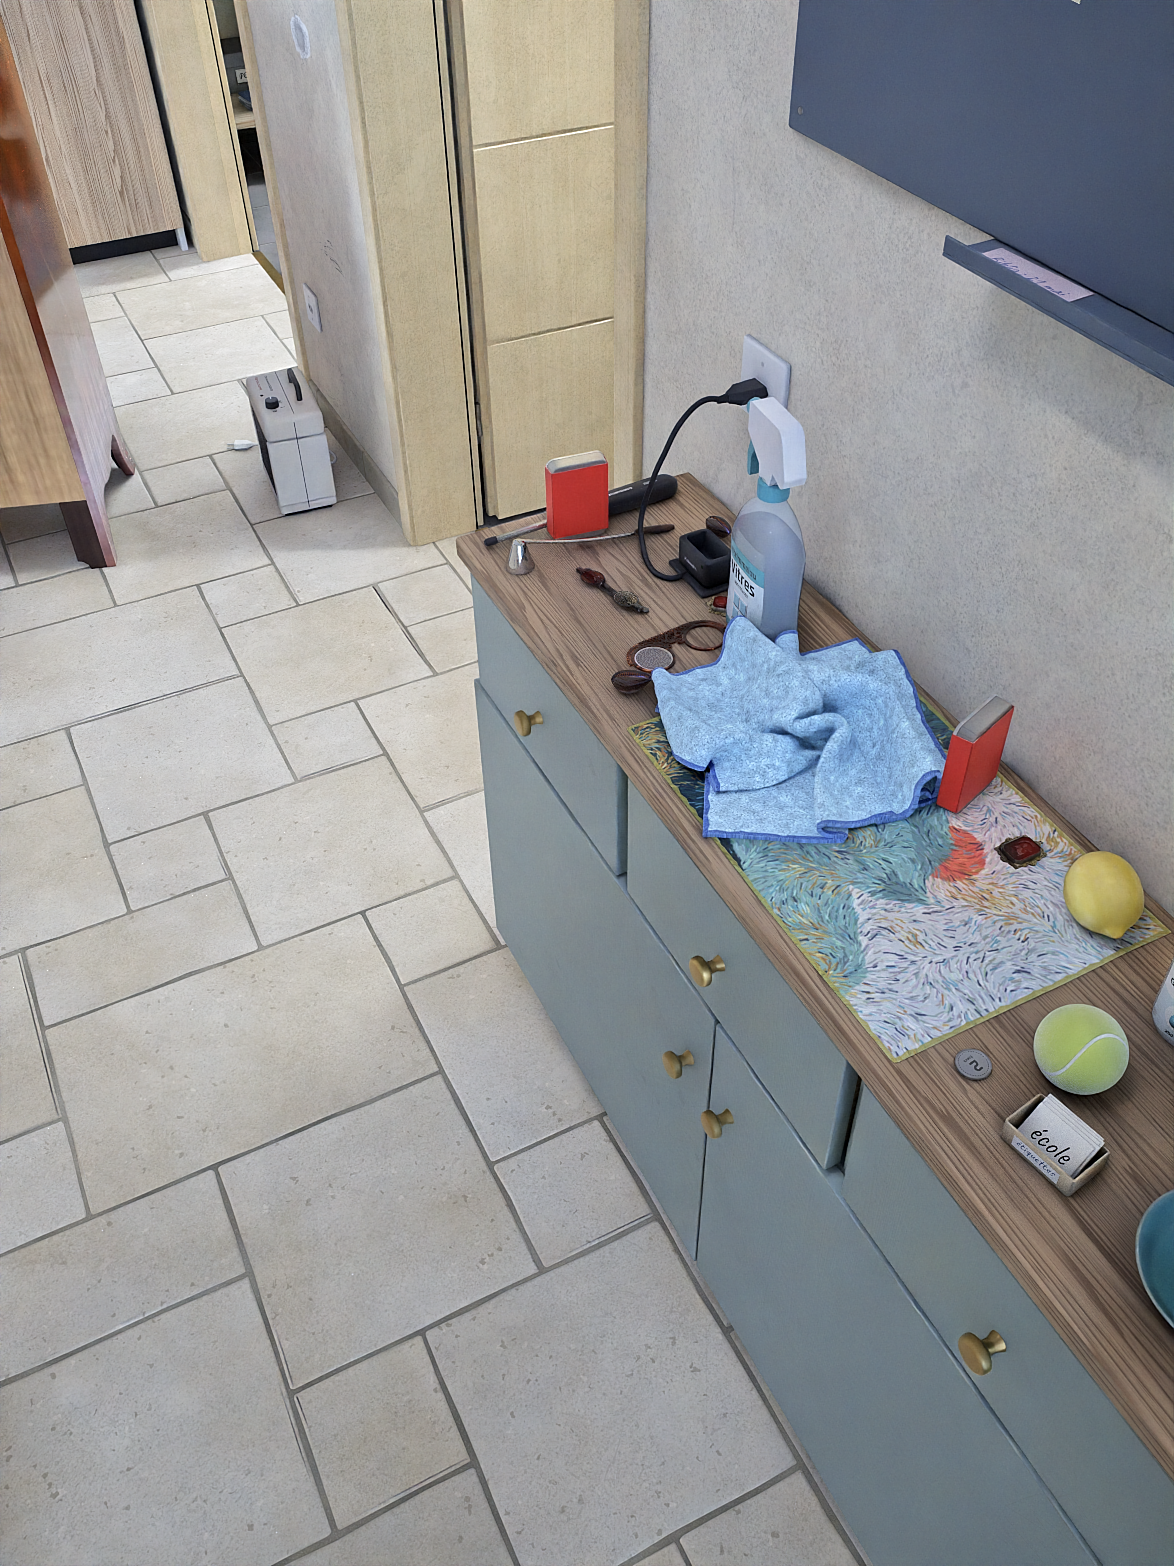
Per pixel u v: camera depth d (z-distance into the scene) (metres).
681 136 1.483
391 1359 1.690
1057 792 1.256
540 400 2.910
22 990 2.121
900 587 1.378
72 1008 2.093
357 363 2.978
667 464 1.765
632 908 1.438
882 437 1.325
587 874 1.544
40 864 2.317
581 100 2.544
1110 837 1.210
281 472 3.013
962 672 1.329
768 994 1.182
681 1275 1.763
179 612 2.839
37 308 2.574
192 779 2.465
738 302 1.484
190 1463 1.607
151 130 3.947
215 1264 1.785
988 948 1.122
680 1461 1.598
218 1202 1.850
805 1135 1.209
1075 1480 0.965
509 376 2.842
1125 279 0.980
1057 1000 1.084
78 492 2.832
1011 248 1.074
